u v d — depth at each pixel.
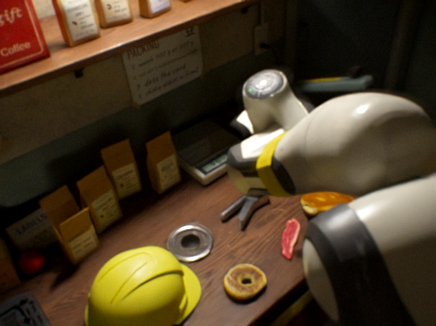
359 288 0.295
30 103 1.187
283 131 0.687
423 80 2.622
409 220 0.305
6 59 0.844
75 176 1.401
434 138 0.366
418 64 2.600
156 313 0.926
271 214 1.266
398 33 2.396
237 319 1.012
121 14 1.002
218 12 1.071
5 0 0.796
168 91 1.491
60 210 1.123
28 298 0.897
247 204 1.249
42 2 1.085
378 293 0.292
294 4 1.691
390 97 0.377
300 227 1.220
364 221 0.316
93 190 1.179
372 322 0.296
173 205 1.322
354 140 0.366
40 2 1.082
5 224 1.306
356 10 2.064
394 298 0.290
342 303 0.304
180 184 1.395
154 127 1.526
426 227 0.299
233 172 0.693
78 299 1.083
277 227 1.226
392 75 2.554
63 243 1.104
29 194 1.319
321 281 0.318
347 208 0.330
